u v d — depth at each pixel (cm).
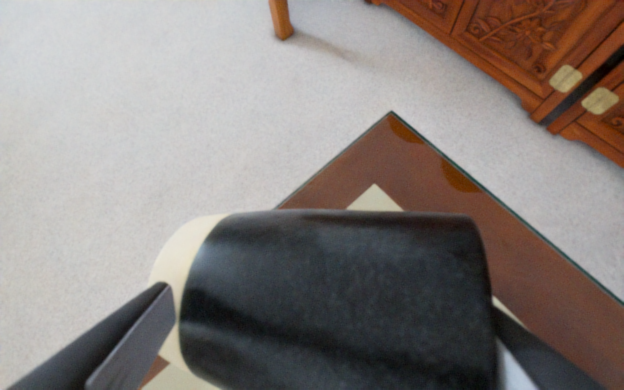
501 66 110.1
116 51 144.2
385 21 136.5
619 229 100.0
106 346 6.9
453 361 7.1
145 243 112.0
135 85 136.5
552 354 6.7
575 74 93.1
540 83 103.2
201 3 149.8
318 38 136.5
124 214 116.5
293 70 131.9
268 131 123.1
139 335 7.7
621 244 98.4
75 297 107.7
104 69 141.1
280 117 124.7
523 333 7.3
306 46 135.6
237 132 124.1
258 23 142.4
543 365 6.4
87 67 142.4
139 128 128.8
